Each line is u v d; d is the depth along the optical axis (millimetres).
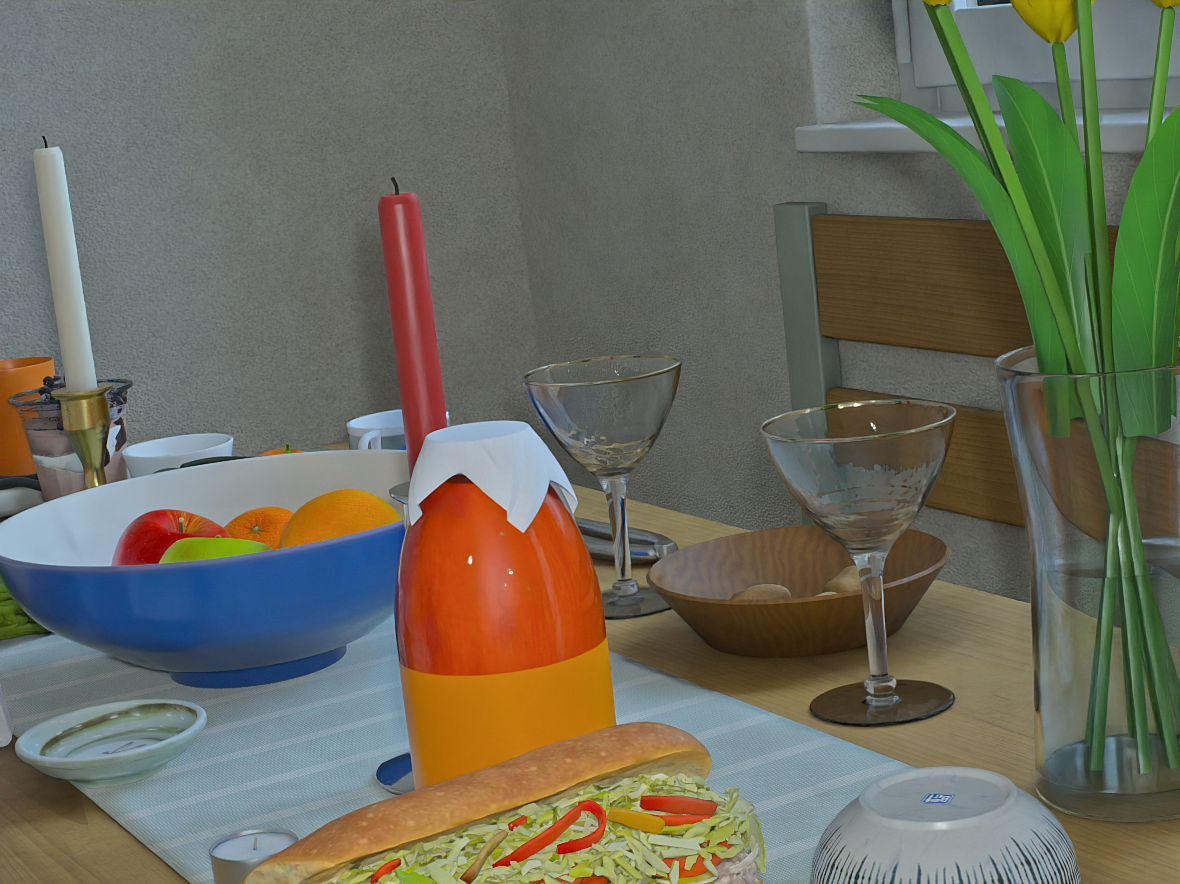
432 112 2710
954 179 2031
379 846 783
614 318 2626
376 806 802
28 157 2481
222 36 2573
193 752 1169
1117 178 1844
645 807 832
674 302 2500
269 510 1388
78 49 2495
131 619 1195
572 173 2651
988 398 2046
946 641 1225
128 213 2543
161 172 2556
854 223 2131
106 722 1184
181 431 2601
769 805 1002
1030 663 1170
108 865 1019
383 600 1235
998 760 1030
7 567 1230
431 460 923
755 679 1195
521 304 2796
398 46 2680
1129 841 918
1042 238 966
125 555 1314
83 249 2522
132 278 2553
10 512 1825
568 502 957
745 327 2382
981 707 1108
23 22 2462
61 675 1347
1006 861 833
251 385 2637
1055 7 983
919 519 2172
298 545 1183
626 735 849
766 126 2279
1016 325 1949
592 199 2620
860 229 2124
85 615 1206
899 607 1218
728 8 2299
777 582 1329
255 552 1260
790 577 1331
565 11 2595
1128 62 1923
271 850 970
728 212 2370
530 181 2747
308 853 786
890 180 2114
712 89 2354
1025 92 1000
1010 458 1990
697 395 2494
